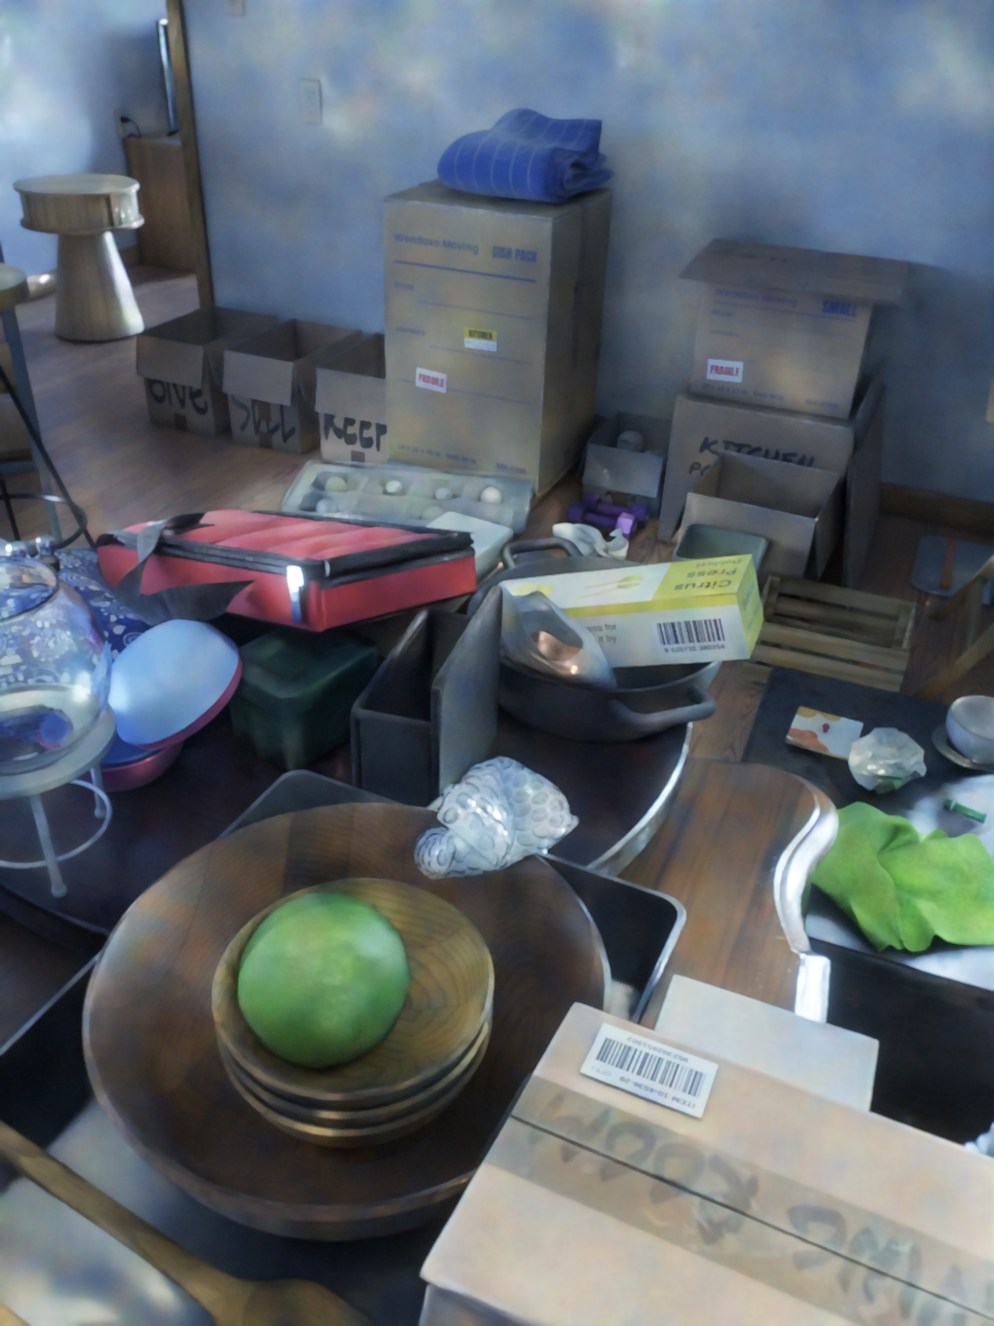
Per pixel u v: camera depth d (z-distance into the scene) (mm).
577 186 2721
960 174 2749
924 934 1150
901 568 2955
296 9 3197
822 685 1558
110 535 1038
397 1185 557
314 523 1005
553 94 3035
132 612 886
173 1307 529
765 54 2786
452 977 625
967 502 3136
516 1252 363
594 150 2841
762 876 871
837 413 2737
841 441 2711
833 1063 569
